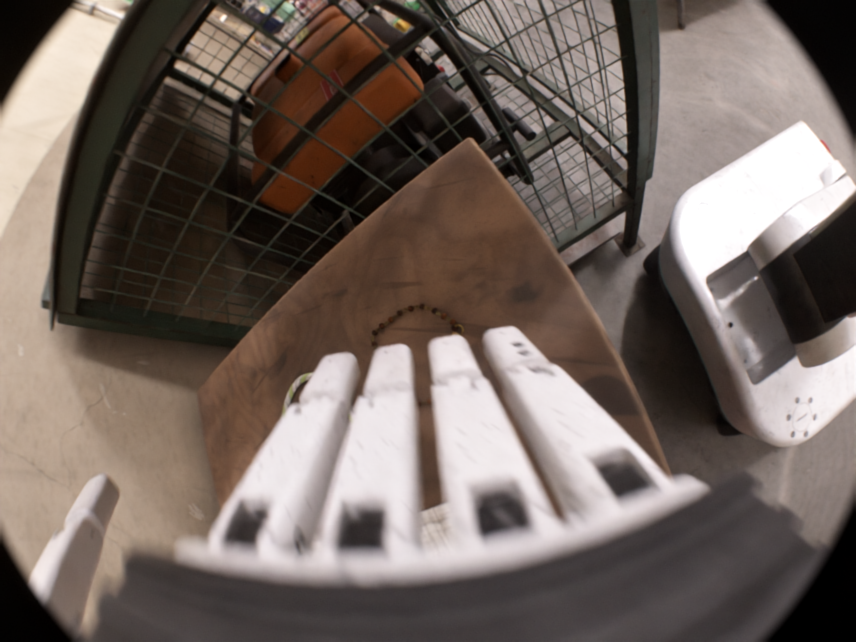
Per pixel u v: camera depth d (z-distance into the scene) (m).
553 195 0.852
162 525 0.270
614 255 0.813
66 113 0.303
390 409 0.072
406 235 0.219
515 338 0.102
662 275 0.546
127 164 0.443
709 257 0.394
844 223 0.108
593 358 0.146
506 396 0.086
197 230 0.561
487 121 1.004
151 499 0.278
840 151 0.309
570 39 0.930
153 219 0.428
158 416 0.347
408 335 0.207
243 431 0.304
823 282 0.163
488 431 0.058
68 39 0.270
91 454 0.237
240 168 0.776
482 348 0.179
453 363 0.092
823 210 0.177
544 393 0.067
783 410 0.285
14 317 0.191
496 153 0.500
